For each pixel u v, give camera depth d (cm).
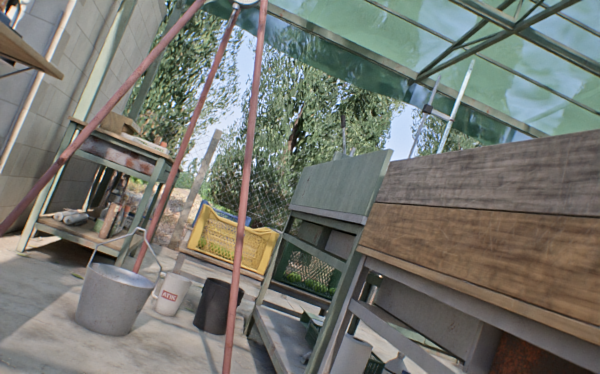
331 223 221.4
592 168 79.9
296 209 295.0
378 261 154.6
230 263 338.9
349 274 177.4
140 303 230.3
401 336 122.8
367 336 498.8
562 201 83.5
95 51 373.9
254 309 312.6
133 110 556.4
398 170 161.2
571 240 78.1
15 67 293.4
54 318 219.1
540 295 79.9
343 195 210.9
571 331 71.4
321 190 252.8
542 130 661.9
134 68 522.2
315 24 598.3
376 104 932.1
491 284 92.9
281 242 319.8
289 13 592.2
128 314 227.0
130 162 322.2
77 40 328.2
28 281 256.4
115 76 459.7
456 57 525.7
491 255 96.3
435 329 126.3
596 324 67.9
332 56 630.6
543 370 88.4
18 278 255.0
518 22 429.4
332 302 178.7
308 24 596.7
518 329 85.3
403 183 152.9
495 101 633.5
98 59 362.6
